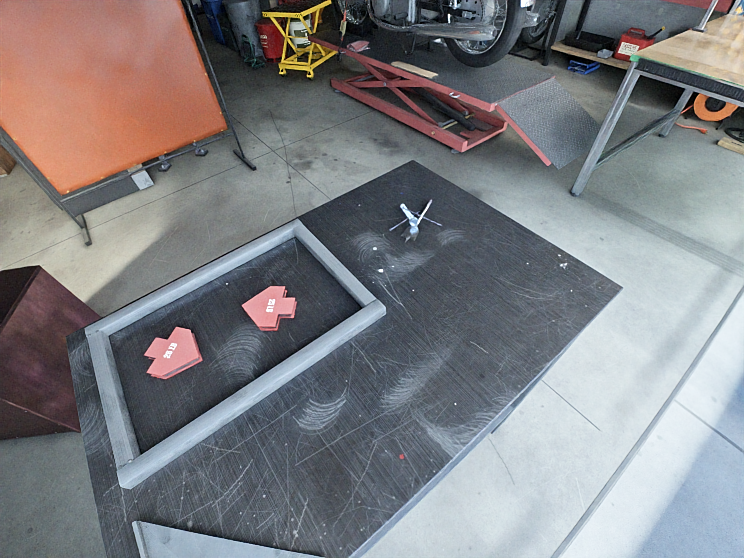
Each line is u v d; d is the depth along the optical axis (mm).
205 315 631
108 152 2010
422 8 2245
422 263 685
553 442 1225
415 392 516
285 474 453
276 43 3951
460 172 2356
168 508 432
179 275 1872
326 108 3146
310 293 651
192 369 561
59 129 1794
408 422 488
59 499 1179
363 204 818
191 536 403
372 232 752
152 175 2572
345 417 498
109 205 2351
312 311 624
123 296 1796
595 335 1494
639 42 2917
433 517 1101
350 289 622
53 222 2267
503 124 2592
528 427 1265
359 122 2923
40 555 1069
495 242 712
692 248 1792
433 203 806
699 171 2239
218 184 2431
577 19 3559
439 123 2625
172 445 460
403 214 786
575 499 1106
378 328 593
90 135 1901
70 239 2136
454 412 494
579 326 572
